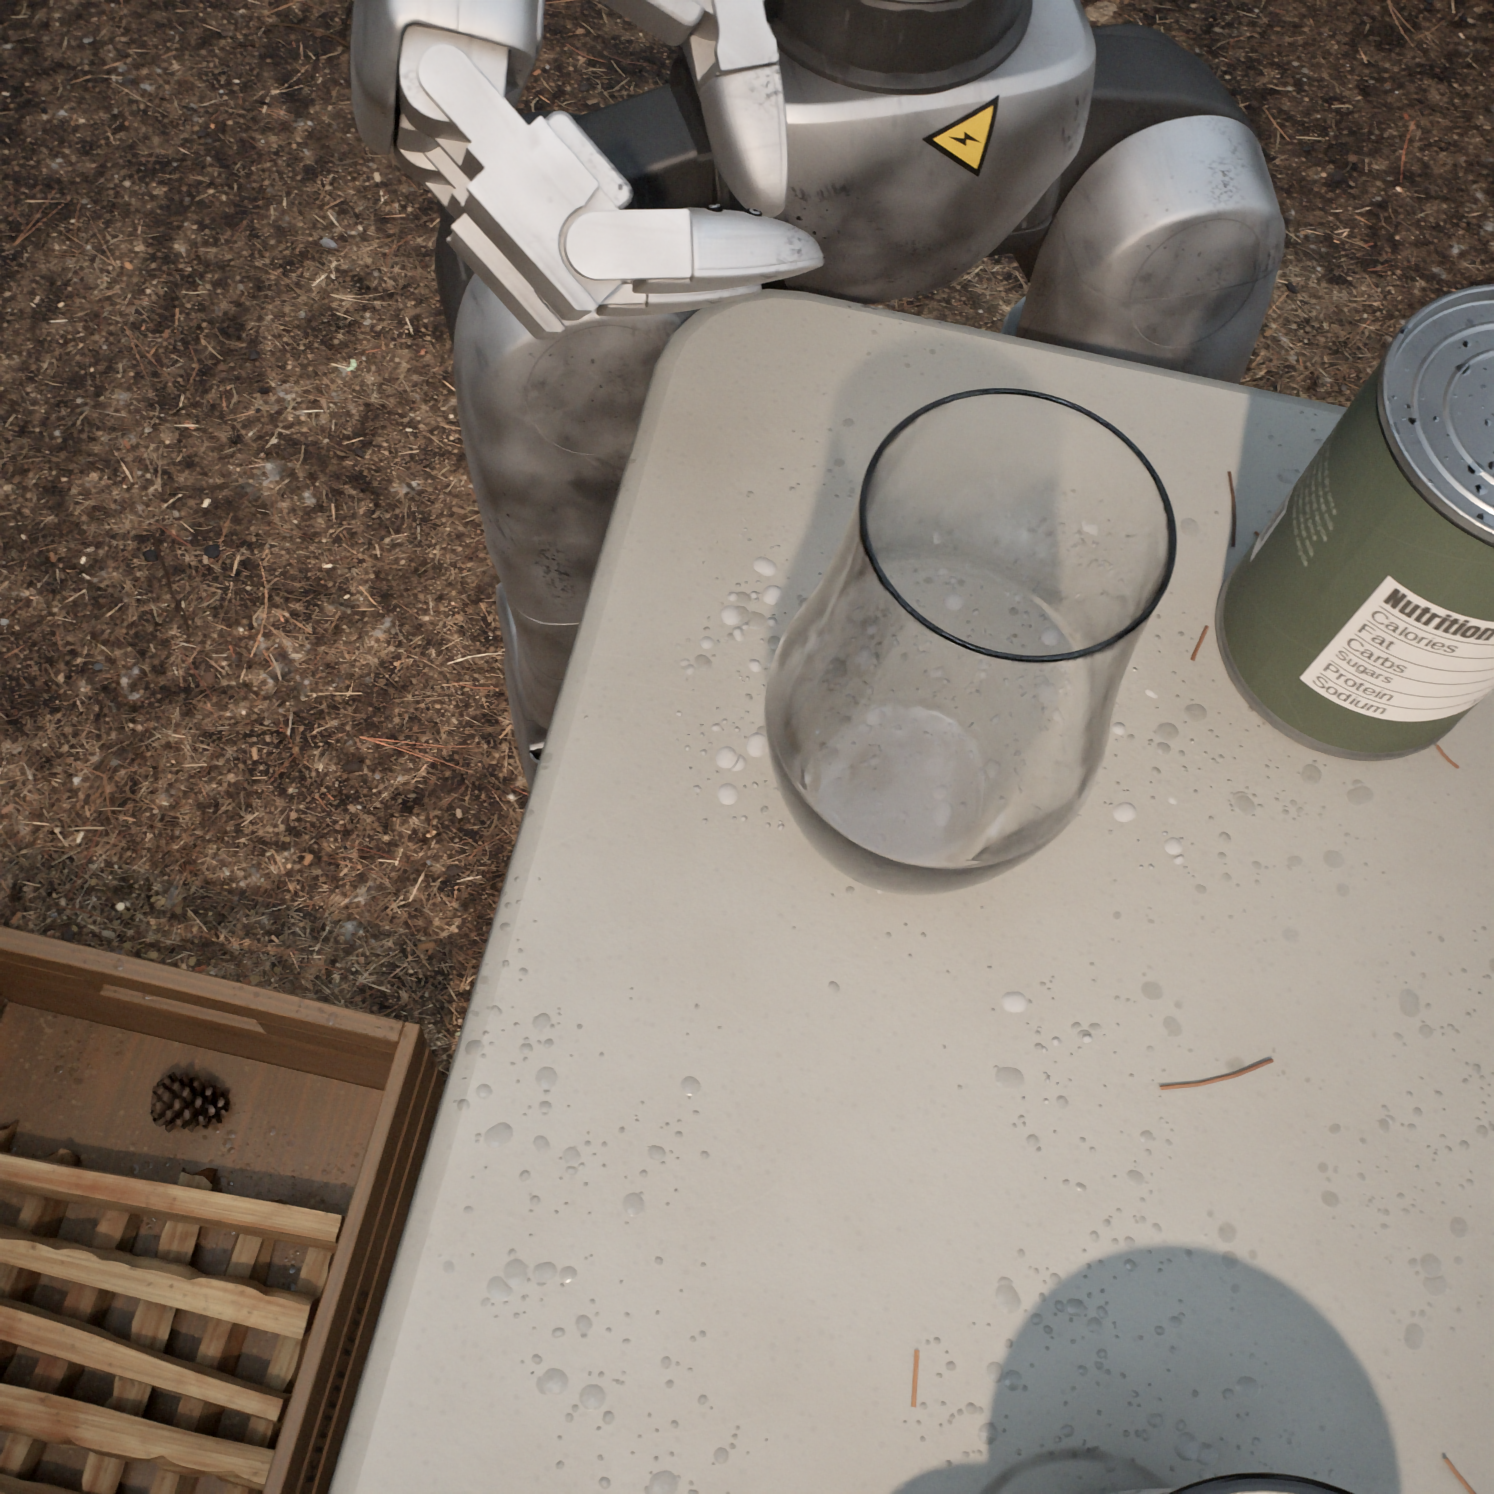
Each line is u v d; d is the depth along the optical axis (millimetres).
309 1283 1023
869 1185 400
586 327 554
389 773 1234
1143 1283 394
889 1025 417
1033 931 430
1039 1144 406
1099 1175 404
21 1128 1070
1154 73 594
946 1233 396
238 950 1170
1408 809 451
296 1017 952
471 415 588
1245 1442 380
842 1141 404
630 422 587
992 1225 398
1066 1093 412
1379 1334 392
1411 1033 425
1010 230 586
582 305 339
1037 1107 410
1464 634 390
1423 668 407
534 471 595
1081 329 623
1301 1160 409
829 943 425
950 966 424
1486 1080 420
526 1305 383
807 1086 409
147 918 1175
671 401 494
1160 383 508
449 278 583
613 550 472
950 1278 392
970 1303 390
